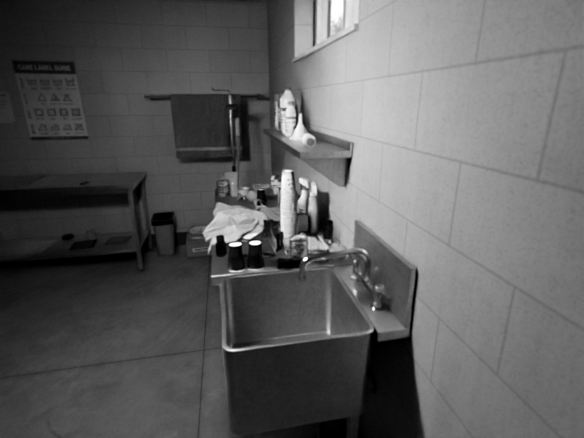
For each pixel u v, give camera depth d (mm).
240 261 1438
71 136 3531
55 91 3392
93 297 2998
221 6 3438
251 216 1974
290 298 1473
